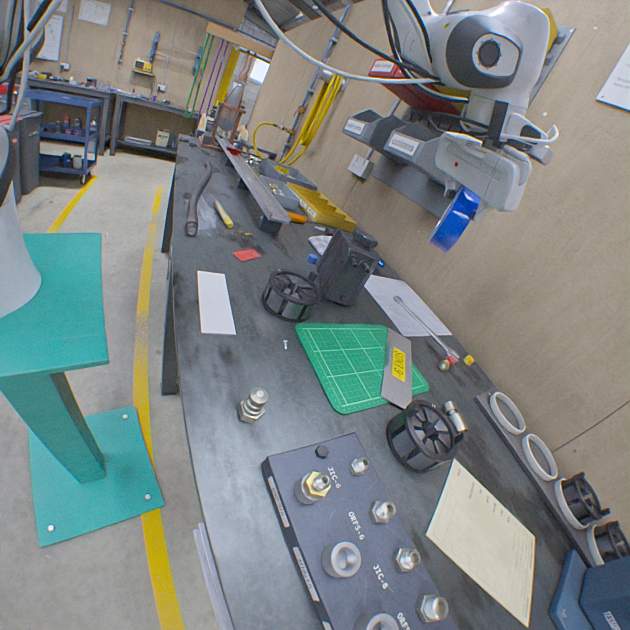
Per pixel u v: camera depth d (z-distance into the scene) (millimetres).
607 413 381
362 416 357
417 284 850
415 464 307
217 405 282
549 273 508
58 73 2305
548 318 510
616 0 245
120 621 460
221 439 254
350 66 1131
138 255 1755
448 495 299
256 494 226
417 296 821
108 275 1484
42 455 680
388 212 957
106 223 1867
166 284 1519
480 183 352
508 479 364
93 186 2227
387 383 423
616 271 381
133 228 1976
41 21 98
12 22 108
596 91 354
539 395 515
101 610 458
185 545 717
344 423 336
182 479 889
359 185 1093
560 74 411
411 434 305
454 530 260
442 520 267
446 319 756
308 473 227
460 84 244
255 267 537
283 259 616
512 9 175
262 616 146
